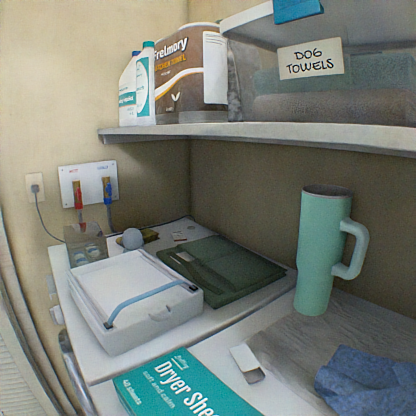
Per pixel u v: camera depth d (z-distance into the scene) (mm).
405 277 515
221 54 537
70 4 838
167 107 620
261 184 919
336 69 308
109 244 849
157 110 656
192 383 282
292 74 367
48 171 915
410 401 198
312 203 438
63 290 571
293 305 515
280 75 385
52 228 950
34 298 924
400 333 365
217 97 547
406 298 509
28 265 902
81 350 389
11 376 755
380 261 577
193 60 527
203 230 973
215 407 243
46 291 954
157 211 1219
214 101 545
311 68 338
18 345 770
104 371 349
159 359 324
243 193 1001
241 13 395
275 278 618
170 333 454
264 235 933
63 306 509
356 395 246
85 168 987
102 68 971
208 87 536
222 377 347
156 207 1213
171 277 551
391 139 193
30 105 836
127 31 998
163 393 265
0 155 798
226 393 264
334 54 303
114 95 1021
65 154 945
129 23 995
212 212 1181
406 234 515
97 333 400
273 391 309
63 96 904
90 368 350
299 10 304
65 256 747
